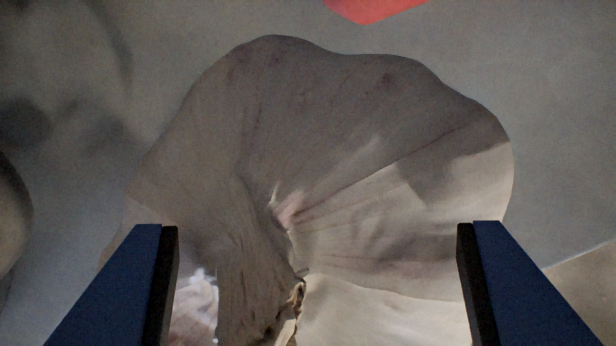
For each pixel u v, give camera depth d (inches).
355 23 15.30
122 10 16.29
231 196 6.89
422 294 7.11
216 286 6.85
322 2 15.31
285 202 6.99
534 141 15.26
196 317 7.28
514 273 6.47
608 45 14.40
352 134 7.09
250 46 7.70
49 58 17.02
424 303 7.14
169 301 6.54
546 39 14.61
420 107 7.33
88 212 18.05
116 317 6.13
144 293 6.33
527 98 15.03
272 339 5.93
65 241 18.45
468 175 7.25
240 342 5.95
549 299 6.24
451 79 15.24
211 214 6.95
